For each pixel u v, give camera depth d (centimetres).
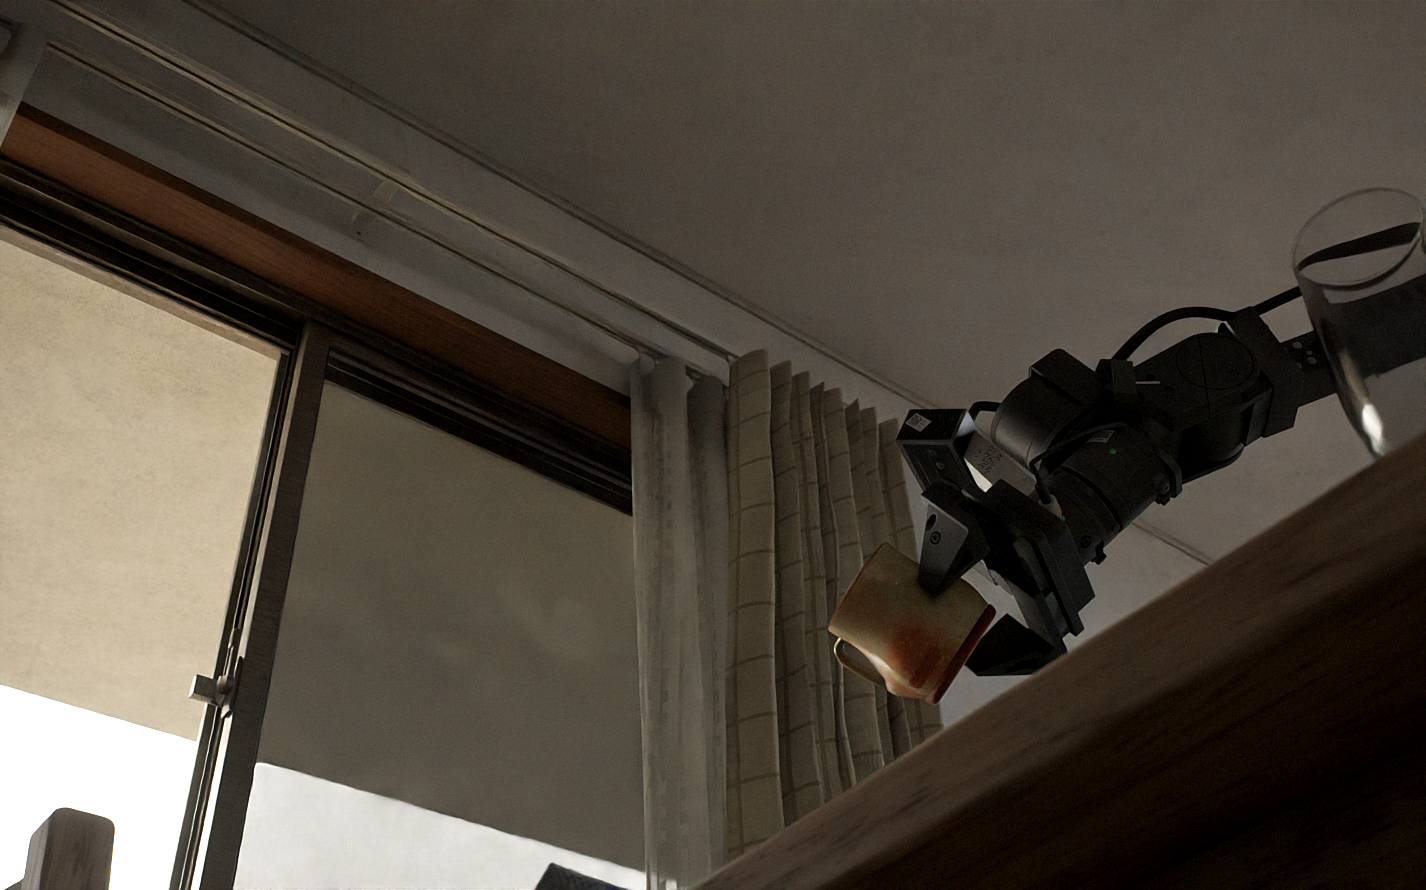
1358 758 37.4
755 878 44.6
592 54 219.1
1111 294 262.3
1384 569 31.5
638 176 236.6
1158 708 35.1
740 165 236.1
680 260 250.6
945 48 221.8
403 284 203.2
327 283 197.1
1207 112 233.4
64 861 60.3
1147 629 36.0
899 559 91.3
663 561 197.3
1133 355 274.5
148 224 187.9
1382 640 33.3
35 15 186.4
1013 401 96.2
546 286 213.7
